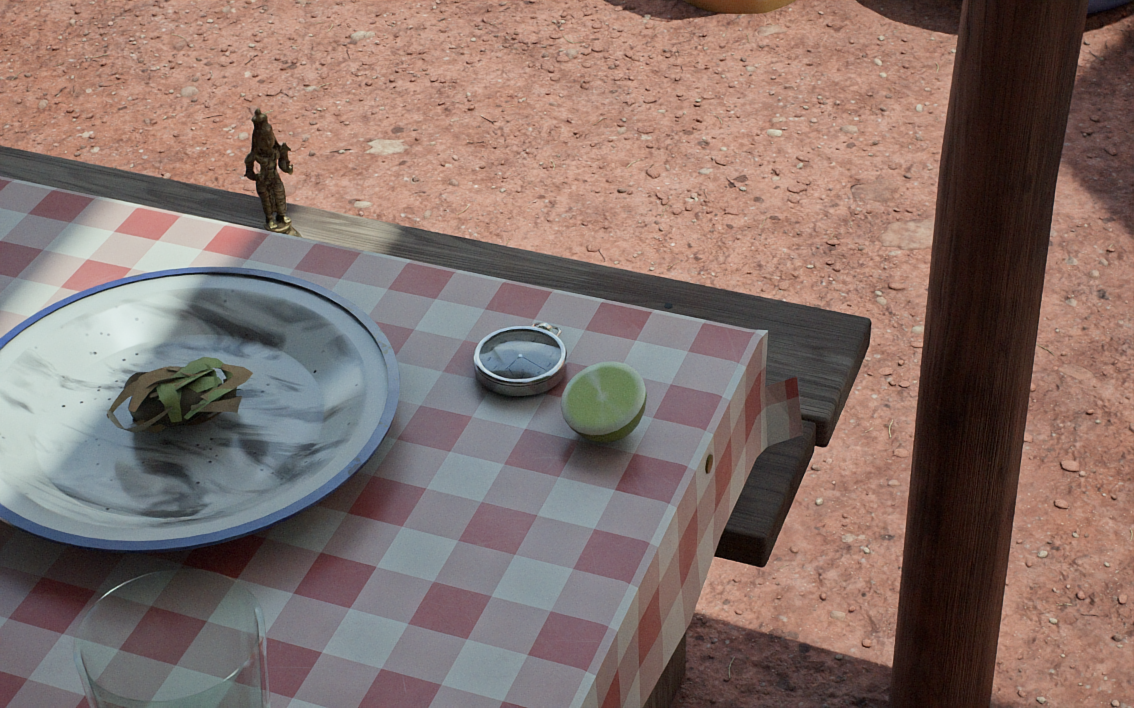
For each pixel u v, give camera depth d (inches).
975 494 65.57
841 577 80.21
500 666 36.63
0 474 39.94
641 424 41.90
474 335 44.45
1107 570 80.19
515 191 102.53
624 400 40.85
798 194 101.77
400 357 43.90
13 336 43.30
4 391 42.14
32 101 111.00
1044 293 94.76
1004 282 60.64
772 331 64.05
